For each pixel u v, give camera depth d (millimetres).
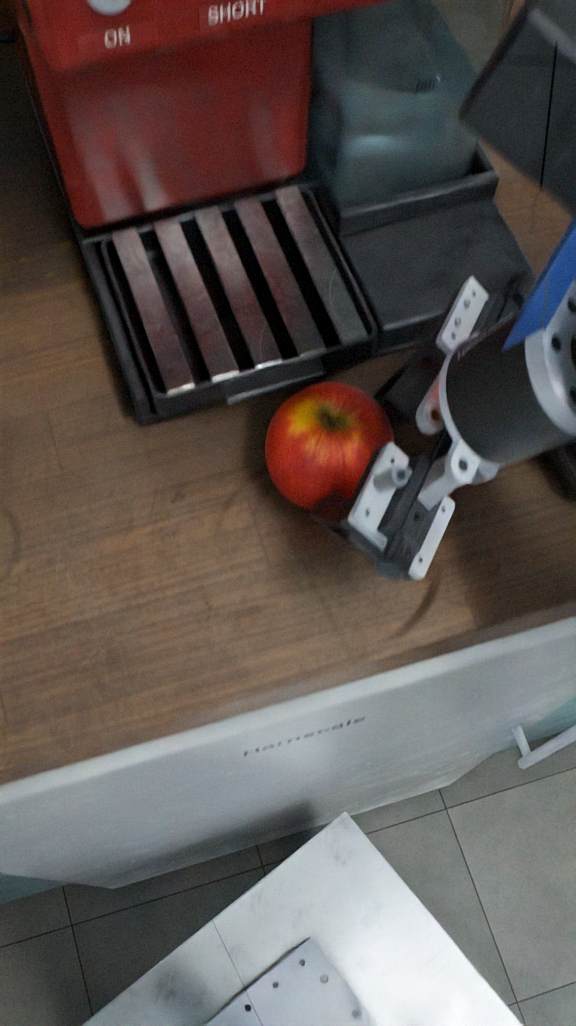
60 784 440
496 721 723
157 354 419
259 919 776
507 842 1267
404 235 450
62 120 377
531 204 497
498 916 1233
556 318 273
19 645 406
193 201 447
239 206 450
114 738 397
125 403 449
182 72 374
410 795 1206
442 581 418
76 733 392
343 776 761
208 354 419
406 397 398
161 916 1228
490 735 807
